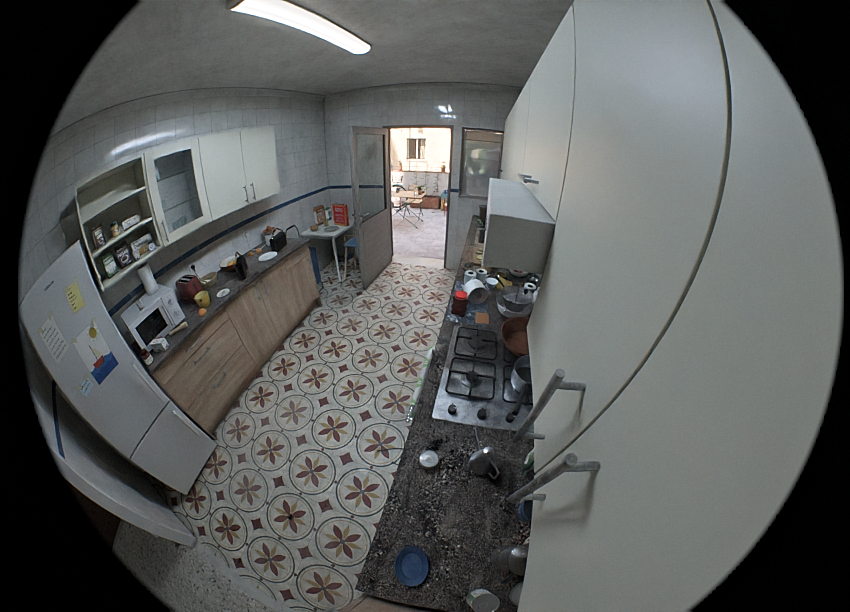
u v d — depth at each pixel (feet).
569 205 1.150
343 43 3.342
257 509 3.221
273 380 6.475
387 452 5.076
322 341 8.091
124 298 2.910
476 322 4.650
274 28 2.139
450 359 3.868
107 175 1.606
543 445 0.950
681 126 0.282
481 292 5.007
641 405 0.413
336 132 9.907
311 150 9.519
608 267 0.713
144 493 1.518
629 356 0.520
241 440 4.612
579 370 0.816
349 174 11.018
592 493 0.455
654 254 0.460
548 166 1.602
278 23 2.019
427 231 17.335
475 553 1.537
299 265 8.015
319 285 11.093
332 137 10.077
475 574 1.320
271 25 1.996
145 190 2.676
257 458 4.331
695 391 0.256
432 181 22.139
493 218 1.487
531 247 1.527
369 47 3.938
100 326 1.500
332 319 9.103
